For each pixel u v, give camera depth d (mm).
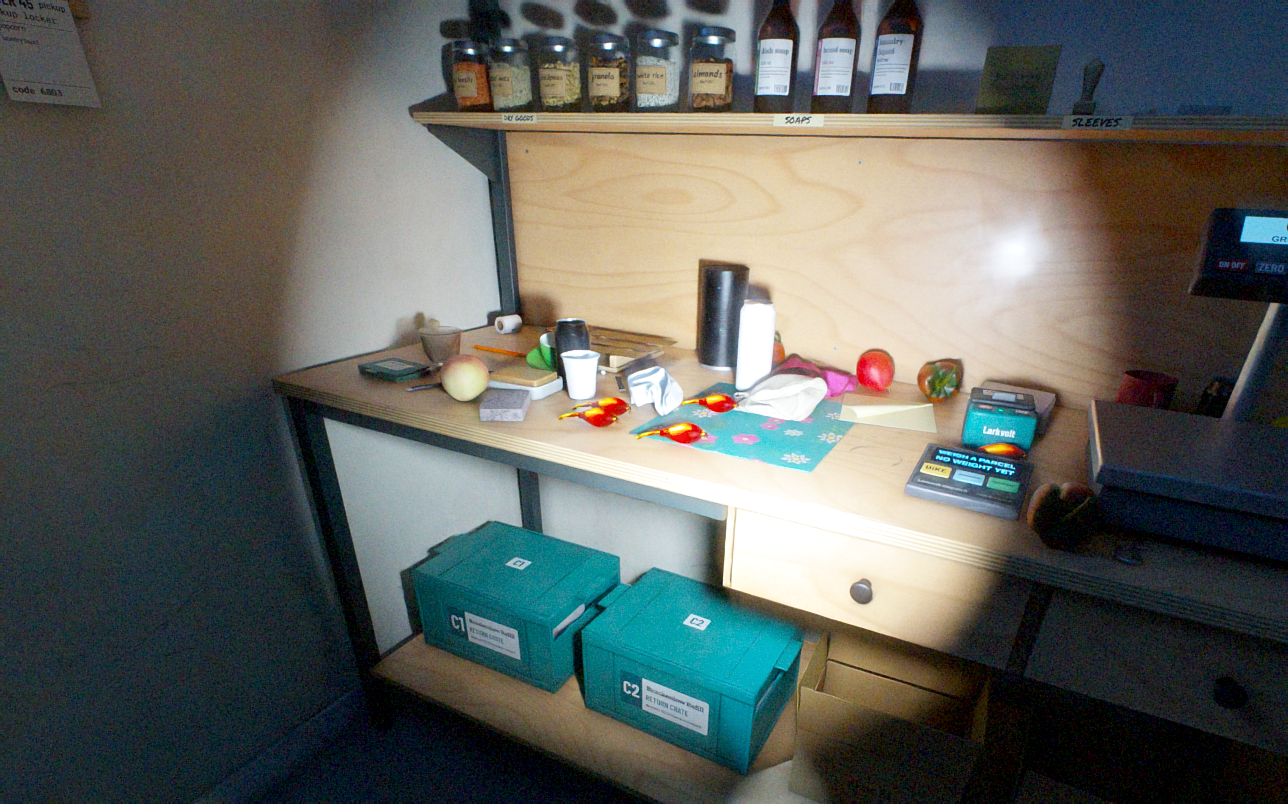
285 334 1308
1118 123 893
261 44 1151
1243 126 841
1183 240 1094
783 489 893
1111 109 1097
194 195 1116
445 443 1146
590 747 1398
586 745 1402
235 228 1184
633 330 1633
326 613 1550
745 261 1438
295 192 1261
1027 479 873
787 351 1478
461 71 1342
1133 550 767
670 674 1325
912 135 1158
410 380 1276
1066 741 1229
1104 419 915
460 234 1635
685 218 1459
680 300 1544
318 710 1596
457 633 1607
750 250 1423
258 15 1137
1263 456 807
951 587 830
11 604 1030
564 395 1227
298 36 1201
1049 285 1205
